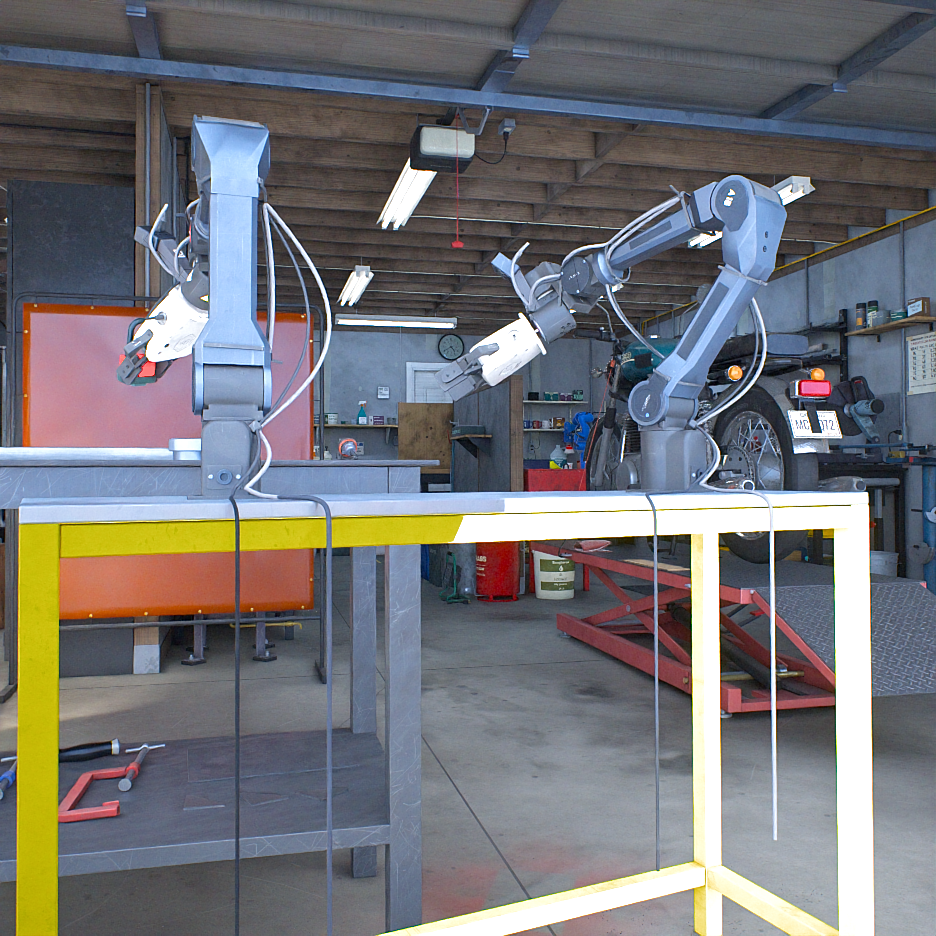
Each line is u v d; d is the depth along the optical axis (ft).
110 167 16.719
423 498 3.213
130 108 14.287
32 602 2.572
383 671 12.841
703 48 10.356
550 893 5.994
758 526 3.736
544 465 24.297
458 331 34.411
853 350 21.657
